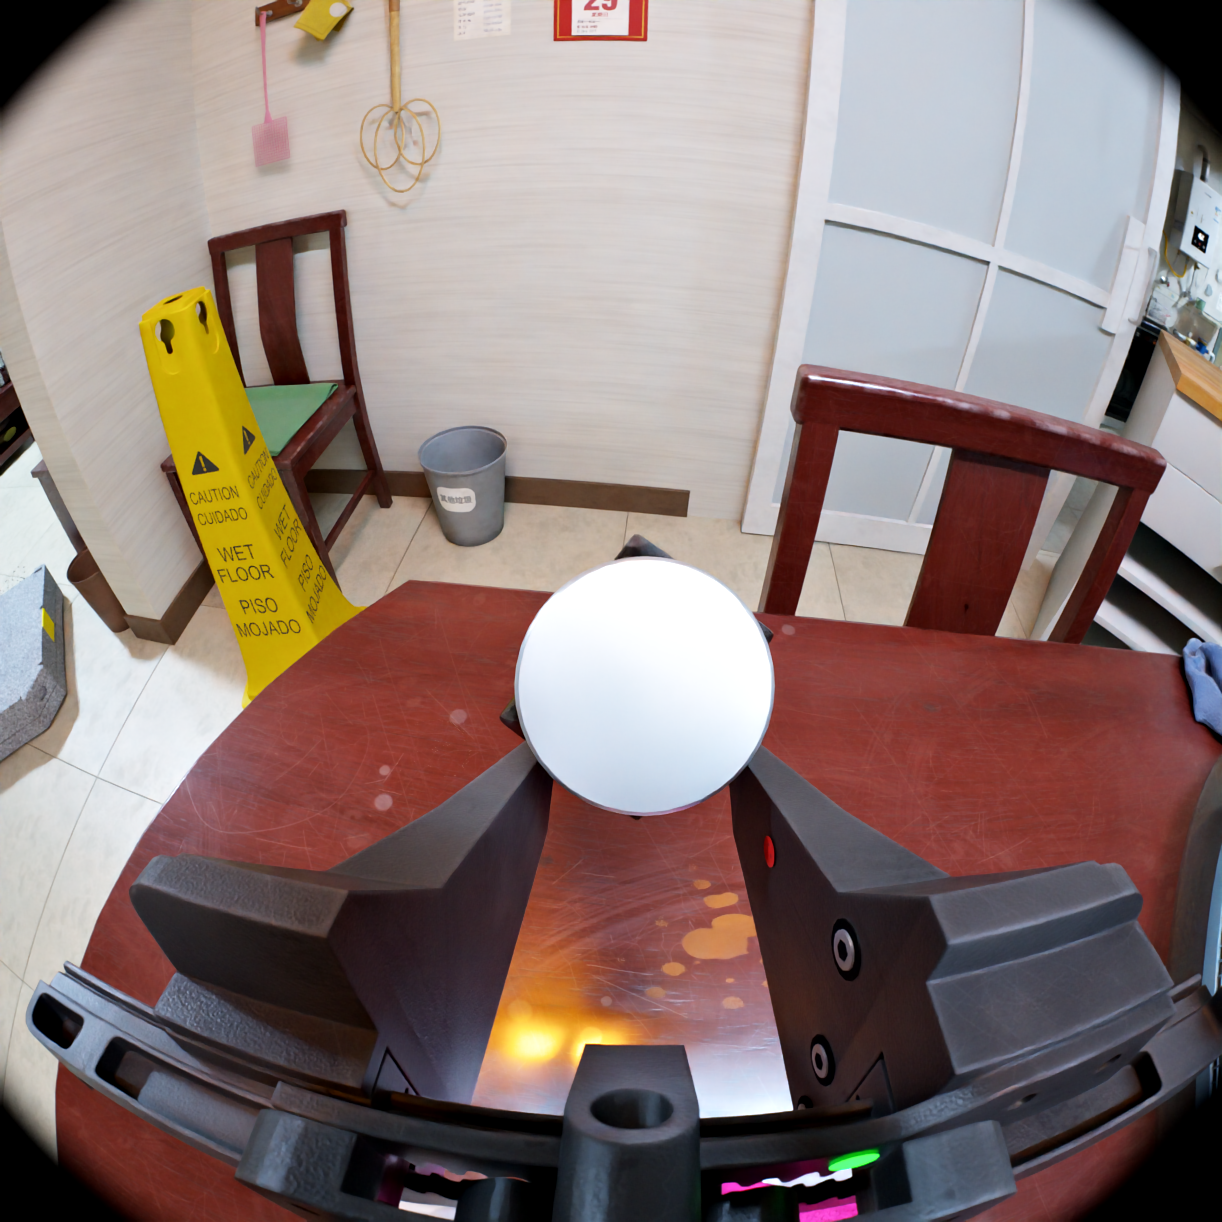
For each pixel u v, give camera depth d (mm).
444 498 1557
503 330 1446
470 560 1653
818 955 69
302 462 1282
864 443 1497
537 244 1272
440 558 1657
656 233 1226
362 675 434
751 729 91
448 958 70
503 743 399
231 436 876
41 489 2021
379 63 924
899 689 433
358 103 1000
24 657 1163
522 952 303
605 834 356
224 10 721
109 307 956
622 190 1157
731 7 792
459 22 855
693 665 92
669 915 320
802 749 398
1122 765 370
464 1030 74
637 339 1431
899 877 66
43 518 1852
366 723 405
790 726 411
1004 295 1118
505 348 1483
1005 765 381
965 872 327
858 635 471
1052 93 697
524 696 93
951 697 426
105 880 929
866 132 927
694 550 1697
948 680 438
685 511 1784
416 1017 60
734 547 1711
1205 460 756
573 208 1200
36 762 1095
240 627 1134
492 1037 266
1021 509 504
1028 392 1282
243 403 916
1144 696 418
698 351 1434
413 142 1086
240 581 1060
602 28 860
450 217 1230
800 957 76
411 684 430
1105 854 318
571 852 347
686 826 360
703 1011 279
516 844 97
